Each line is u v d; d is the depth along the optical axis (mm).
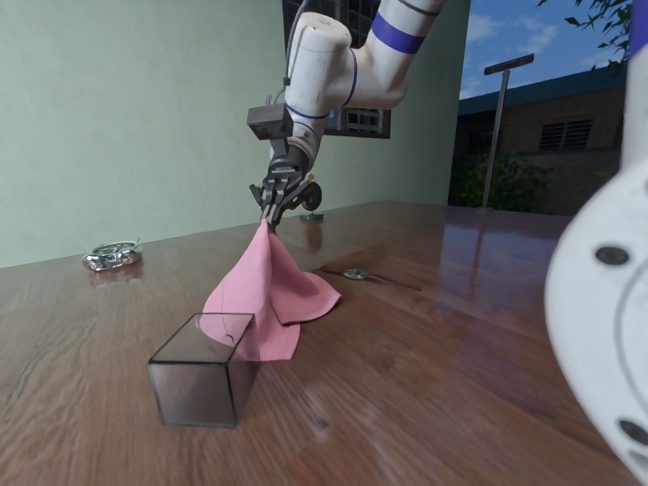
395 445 217
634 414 84
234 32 1175
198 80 1121
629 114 110
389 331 364
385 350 327
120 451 221
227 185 1290
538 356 309
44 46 833
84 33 882
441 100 2419
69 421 250
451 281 510
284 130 405
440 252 677
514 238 776
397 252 689
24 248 891
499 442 217
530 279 507
